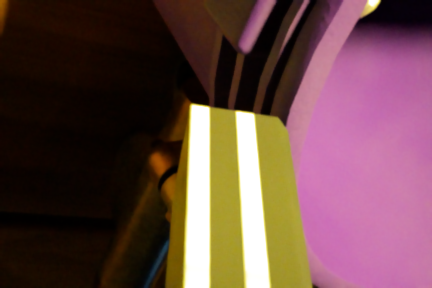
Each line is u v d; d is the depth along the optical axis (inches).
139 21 15.27
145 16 15.26
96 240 18.83
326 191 11.52
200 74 10.08
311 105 7.39
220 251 4.13
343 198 11.62
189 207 4.40
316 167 11.89
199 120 5.19
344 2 6.74
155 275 16.60
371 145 12.76
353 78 13.73
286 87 7.31
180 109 14.54
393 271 10.88
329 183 11.74
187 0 9.47
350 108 13.26
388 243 11.30
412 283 10.87
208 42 9.17
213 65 8.37
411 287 10.80
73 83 15.53
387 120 13.16
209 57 9.29
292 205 4.60
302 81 7.15
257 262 4.11
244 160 4.88
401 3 14.42
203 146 4.94
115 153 17.26
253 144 5.06
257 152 4.98
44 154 16.38
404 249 11.35
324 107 13.16
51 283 19.11
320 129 12.71
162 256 16.25
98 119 16.42
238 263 4.07
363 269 10.49
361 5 6.83
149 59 15.98
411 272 11.05
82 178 17.31
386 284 10.56
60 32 14.65
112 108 16.39
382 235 11.38
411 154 12.72
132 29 15.32
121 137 17.03
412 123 13.12
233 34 7.61
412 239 11.55
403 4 14.40
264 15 7.37
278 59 7.33
